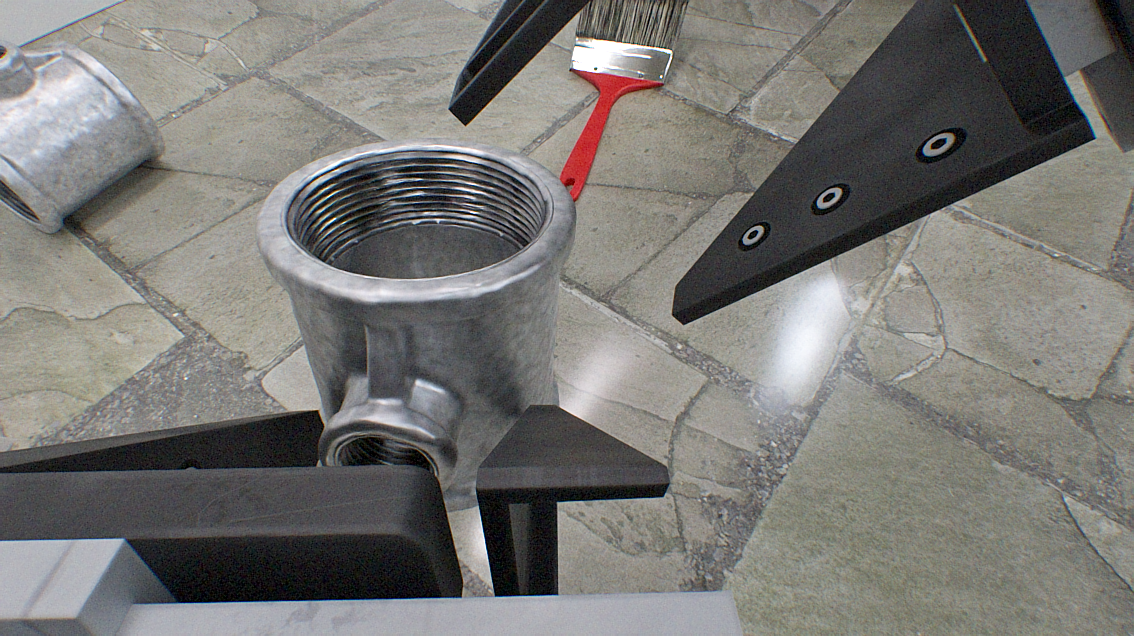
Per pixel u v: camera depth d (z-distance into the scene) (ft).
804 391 0.879
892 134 0.397
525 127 1.246
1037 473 0.802
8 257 1.055
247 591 0.179
